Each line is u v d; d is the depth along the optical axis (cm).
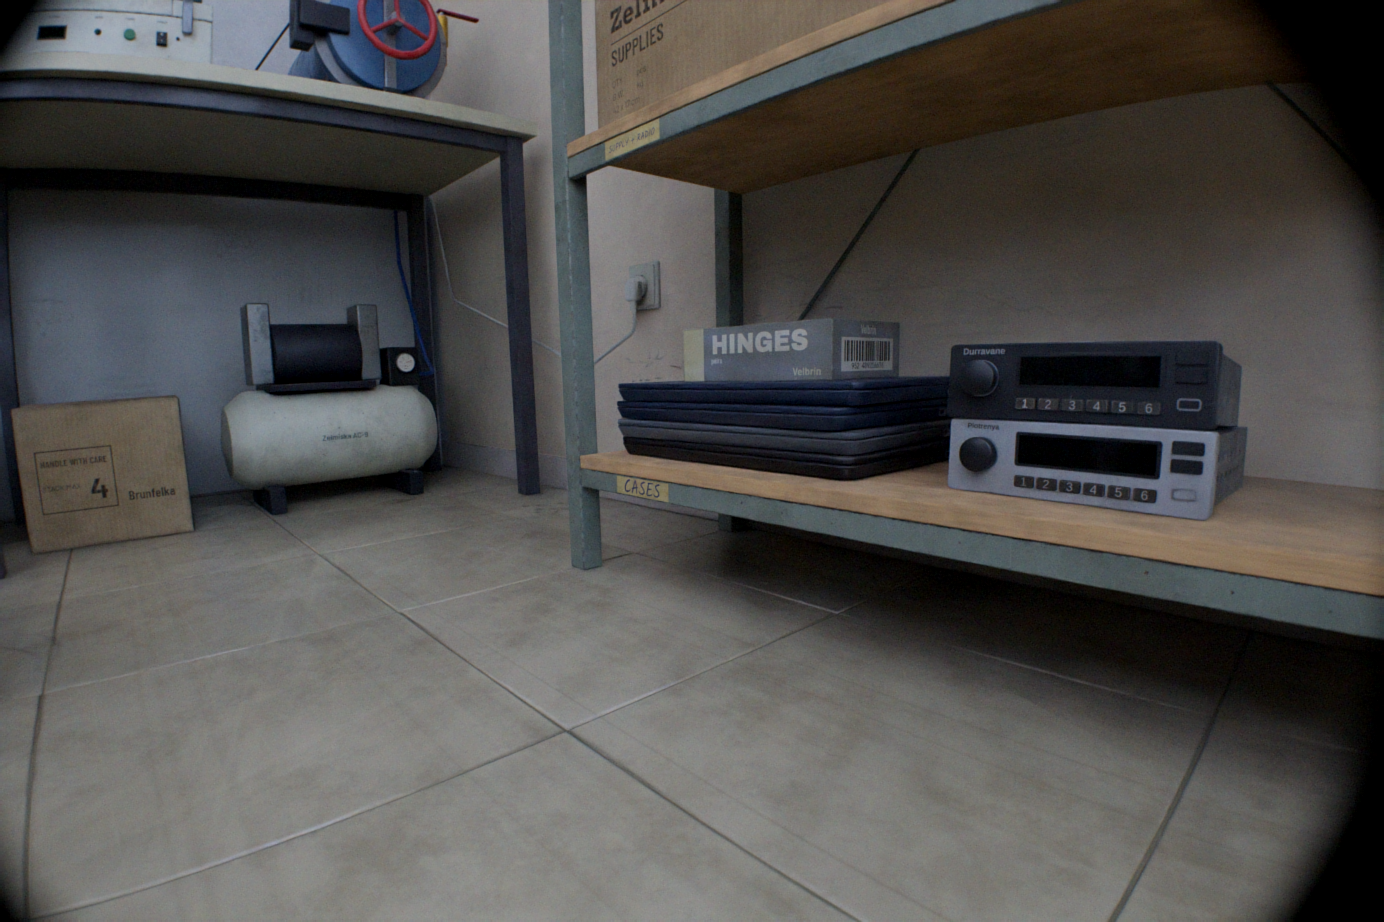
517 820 37.8
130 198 136.1
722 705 50.8
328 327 136.0
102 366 136.8
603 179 125.0
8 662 57.4
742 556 90.9
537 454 141.4
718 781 41.2
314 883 32.3
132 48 91.0
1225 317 57.8
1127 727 44.1
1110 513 44.0
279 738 46.6
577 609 72.2
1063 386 47.0
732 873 33.2
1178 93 55.0
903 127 69.0
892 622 66.0
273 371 129.5
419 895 31.8
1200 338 59.7
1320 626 31.8
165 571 89.3
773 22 56.0
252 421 123.7
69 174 120.6
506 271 135.5
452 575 85.8
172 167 130.3
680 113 63.5
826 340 65.4
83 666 57.6
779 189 95.3
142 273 139.9
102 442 103.7
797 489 58.6
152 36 92.6
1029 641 59.9
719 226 98.0
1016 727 45.5
